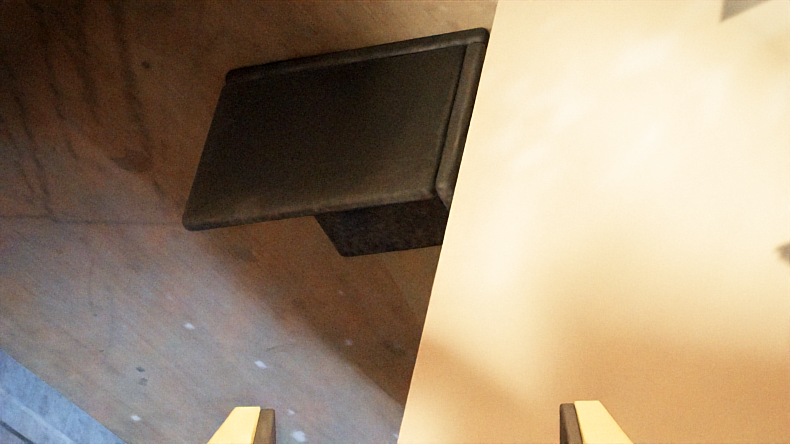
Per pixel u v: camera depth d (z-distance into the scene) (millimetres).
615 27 360
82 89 495
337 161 447
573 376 320
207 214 454
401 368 560
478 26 455
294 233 523
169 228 530
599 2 368
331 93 460
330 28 464
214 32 472
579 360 321
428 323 353
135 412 600
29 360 589
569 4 374
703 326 306
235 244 531
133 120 500
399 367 560
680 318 311
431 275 526
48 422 622
